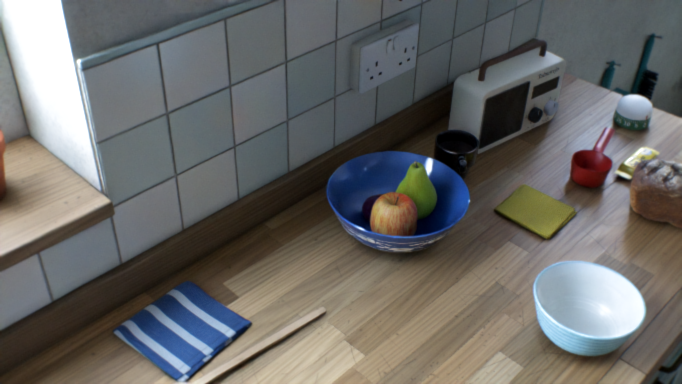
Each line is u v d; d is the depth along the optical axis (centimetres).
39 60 96.6
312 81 121.2
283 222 126.2
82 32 88.1
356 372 101.1
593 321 108.0
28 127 110.9
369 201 122.8
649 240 124.4
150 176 104.8
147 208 107.0
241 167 117.9
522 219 126.8
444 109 153.3
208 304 109.9
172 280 114.5
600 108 158.7
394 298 112.4
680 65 264.8
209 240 117.8
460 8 143.5
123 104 96.0
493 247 122.2
